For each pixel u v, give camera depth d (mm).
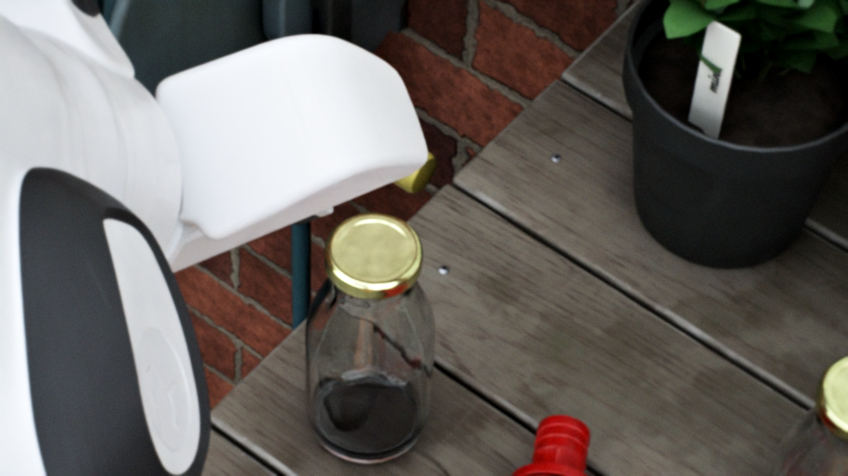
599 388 1172
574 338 1191
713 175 1149
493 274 1215
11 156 585
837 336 1200
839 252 1235
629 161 1269
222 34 1220
